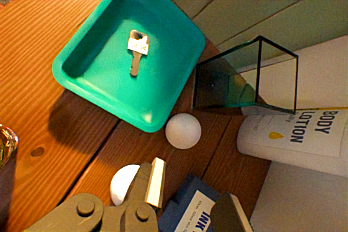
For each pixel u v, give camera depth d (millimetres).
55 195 160
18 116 149
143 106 198
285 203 264
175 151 222
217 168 254
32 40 155
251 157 290
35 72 155
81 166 171
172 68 217
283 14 383
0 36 145
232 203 98
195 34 217
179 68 217
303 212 241
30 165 152
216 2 438
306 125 197
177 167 223
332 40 377
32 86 154
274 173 303
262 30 439
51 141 160
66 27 167
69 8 169
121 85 187
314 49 400
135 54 193
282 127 218
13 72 148
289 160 203
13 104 148
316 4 337
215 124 255
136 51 194
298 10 361
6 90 146
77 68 166
